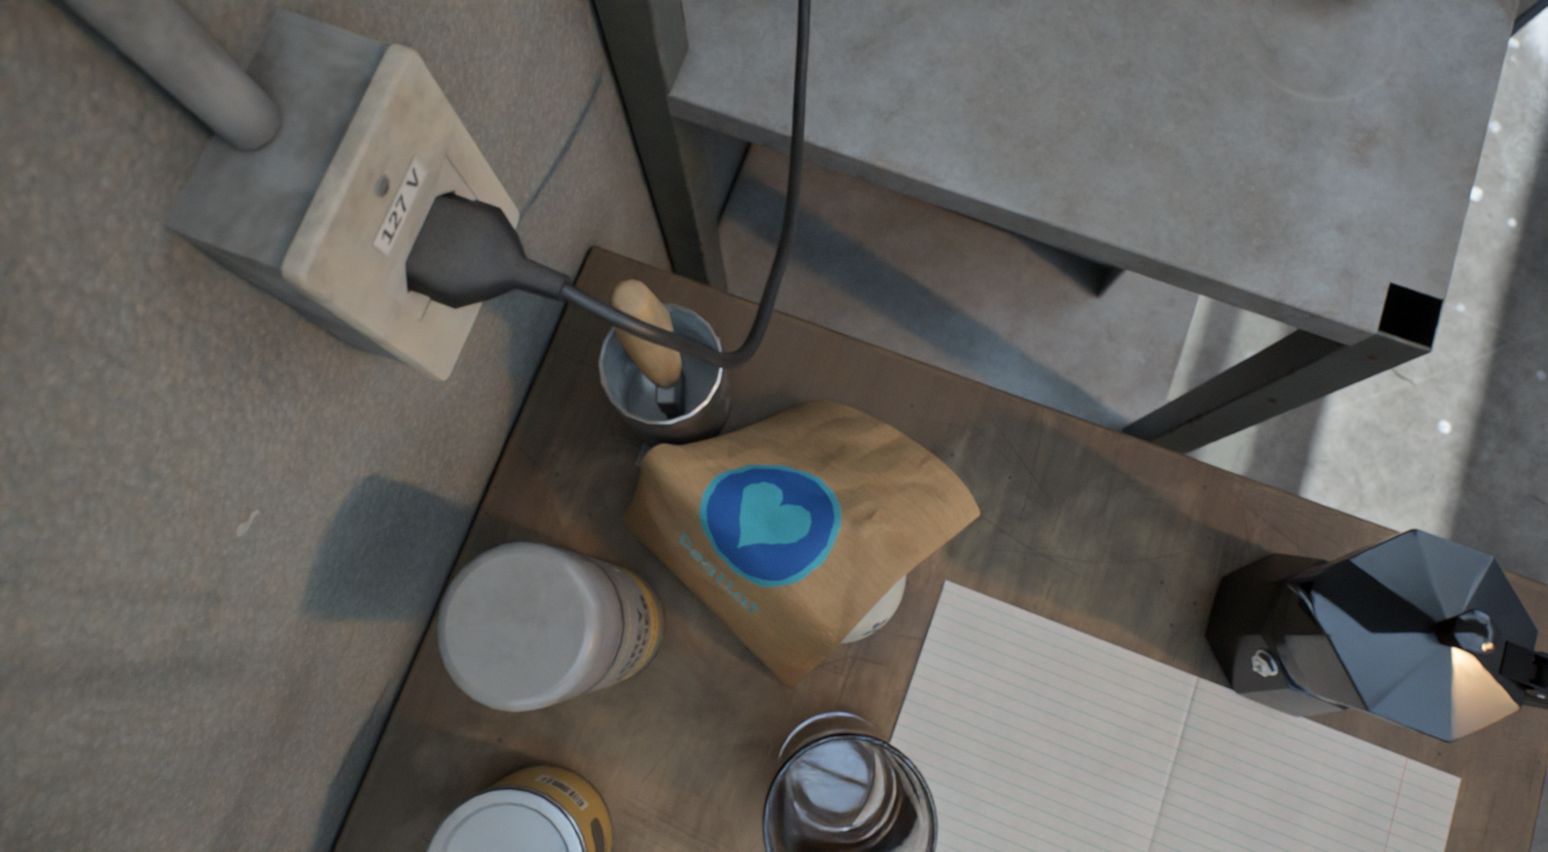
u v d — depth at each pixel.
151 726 0.339
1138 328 0.918
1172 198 0.520
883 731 0.545
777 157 0.961
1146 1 0.543
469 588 0.368
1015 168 0.525
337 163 0.264
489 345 0.512
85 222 0.239
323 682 0.460
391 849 0.539
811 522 0.485
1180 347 0.914
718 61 0.542
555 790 0.490
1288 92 0.530
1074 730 0.542
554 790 0.489
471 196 0.338
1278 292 0.508
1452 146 0.522
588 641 0.363
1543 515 1.426
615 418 0.585
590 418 0.585
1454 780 0.533
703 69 0.541
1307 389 0.597
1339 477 1.444
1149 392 0.906
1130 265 0.530
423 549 0.522
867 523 0.482
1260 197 0.519
